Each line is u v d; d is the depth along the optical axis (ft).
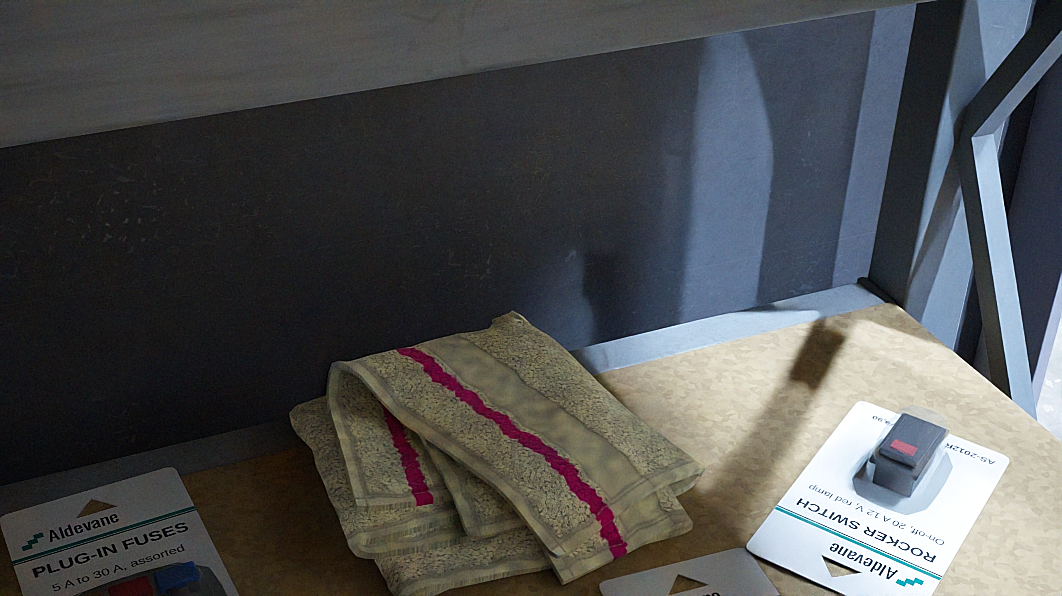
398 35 0.936
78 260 2.485
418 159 2.665
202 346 2.681
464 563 2.212
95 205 2.445
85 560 2.236
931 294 2.931
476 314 2.913
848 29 2.931
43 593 2.173
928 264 2.880
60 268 2.479
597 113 2.780
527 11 0.967
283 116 2.505
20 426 2.608
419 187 2.698
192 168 2.485
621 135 2.831
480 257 2.843
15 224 2.403
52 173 2.384
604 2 0.988
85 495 2.366
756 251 3.148
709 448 2.514
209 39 0.884
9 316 2.486
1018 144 3.319
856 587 2.217
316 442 2.376
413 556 2.221
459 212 2.766
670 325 3.156
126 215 2.479
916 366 2.741
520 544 2.253
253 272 2.644
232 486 2.401
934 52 2.662
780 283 3.230
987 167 2.715
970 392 2.673
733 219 3.071
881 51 2.999
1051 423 5.735
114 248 2.502
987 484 2.439
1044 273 3.356
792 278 3.238
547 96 2.712
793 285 3.251
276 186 2.571
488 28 0.961
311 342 2.779
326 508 2.358
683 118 2.873
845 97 3.023
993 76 2.608
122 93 0.879
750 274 3.177
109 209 2.460
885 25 2.967
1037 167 3.304
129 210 2.476
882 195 3.220
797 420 2.588
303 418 2.442
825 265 3.261
